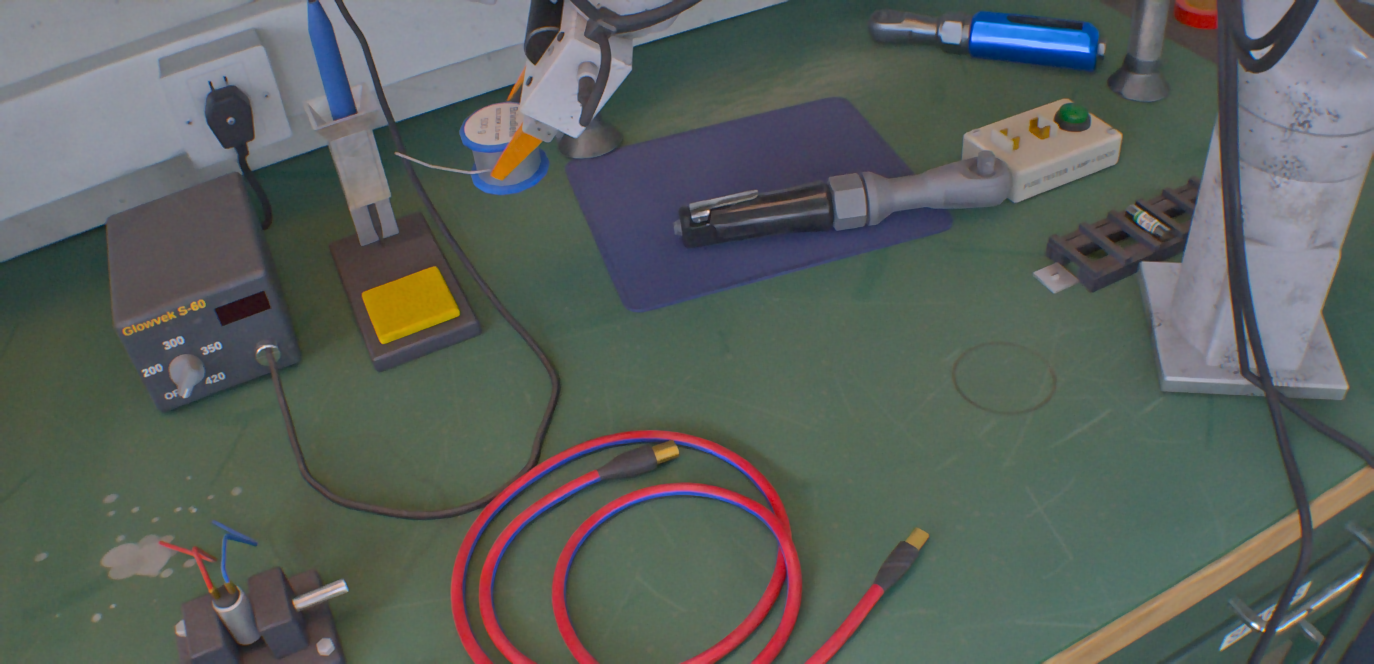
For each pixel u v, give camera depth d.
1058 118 0.855
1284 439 0.616
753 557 0.613
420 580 0.622
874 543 0.611
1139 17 0.897
